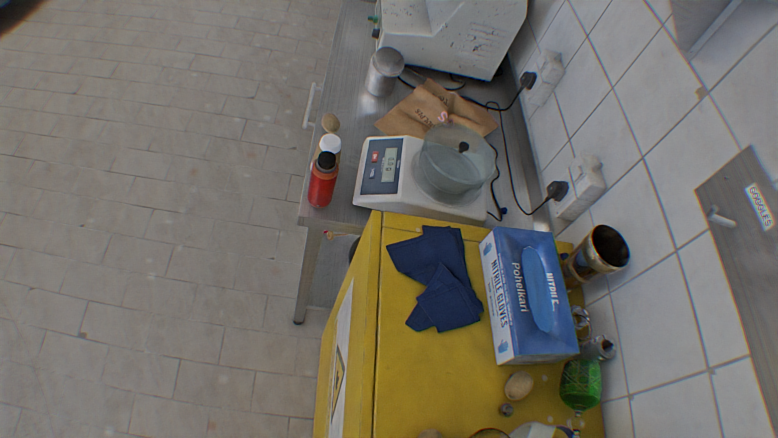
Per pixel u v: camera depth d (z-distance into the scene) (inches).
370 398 24.13
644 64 28.17
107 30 83.42
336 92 43.71
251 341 58.25
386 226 30.77
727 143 20.45
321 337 61.28
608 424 26.26
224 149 74.31
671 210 24.48
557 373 27.88
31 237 55.76
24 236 55.44
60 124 67.63
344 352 33.67
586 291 32.01
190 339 55.95
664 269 24.36
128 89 75.97
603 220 31.33
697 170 22.62
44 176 61.58
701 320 20.73
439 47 46.17
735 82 19.98
